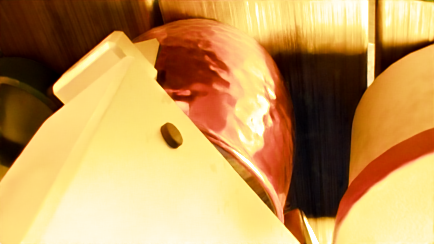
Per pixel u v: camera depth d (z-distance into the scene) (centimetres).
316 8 21.0
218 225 10.1
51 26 24.3
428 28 20.5
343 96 23.5
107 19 23.4
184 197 9.5
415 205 15.9
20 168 9.4
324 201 28.3
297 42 22.2
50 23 24.2
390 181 15.7
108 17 23.4
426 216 16.0
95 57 12.1
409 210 16.1
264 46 22.7
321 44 22.0
